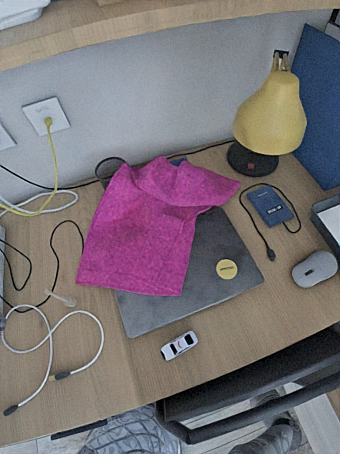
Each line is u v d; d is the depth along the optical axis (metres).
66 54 0.408
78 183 0.675
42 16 0.254
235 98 0.626
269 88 0.305
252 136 0.345
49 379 0.411
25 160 0.567
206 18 0.249
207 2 0.235
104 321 0.474
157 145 0.680
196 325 0.460
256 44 0.510
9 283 0.527
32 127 0.503
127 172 0.556
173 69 0.505
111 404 0.395
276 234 0.552
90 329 0.467
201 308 0.455
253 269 0.489
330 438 0.606
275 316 0.458
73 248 0.566
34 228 0.604
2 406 0.395
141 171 0.614
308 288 0.481
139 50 0.447
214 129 0.700
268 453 0.297
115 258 0.516
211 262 0.503
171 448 0.757
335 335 0.445
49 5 0.283
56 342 0.456
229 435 0.887
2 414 0.388
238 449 0.292
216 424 0.322
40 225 0.608
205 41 0.472
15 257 0.563
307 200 0.596
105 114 0.543
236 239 0.527
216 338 0.445
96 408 0.393
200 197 0.568
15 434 0.371
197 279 0.486
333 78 0.462
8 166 0.562
